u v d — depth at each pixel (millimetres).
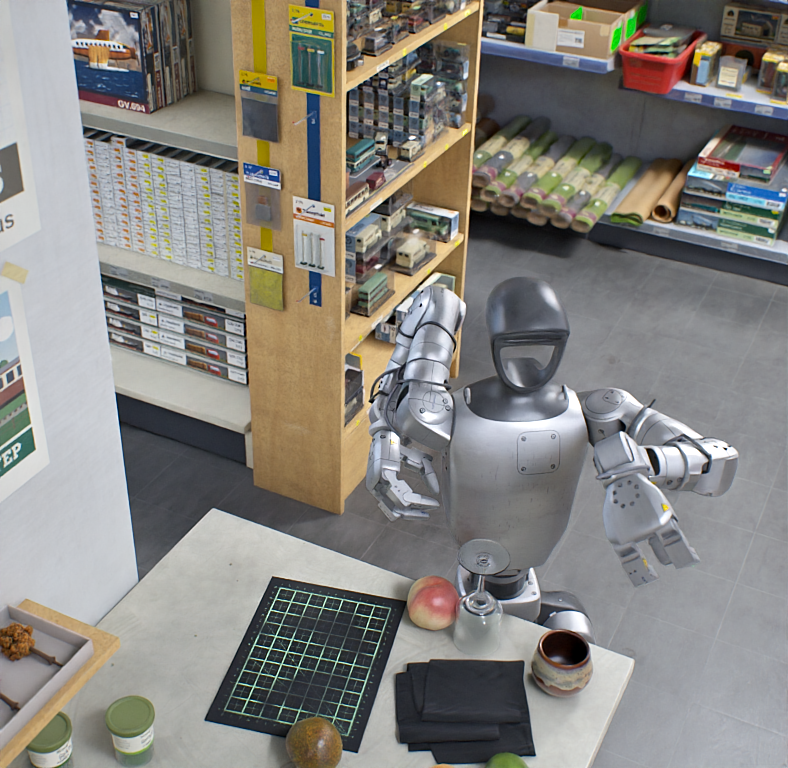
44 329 1507
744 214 4364
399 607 1833
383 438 1804
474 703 1657
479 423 1713
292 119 2685
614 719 2676
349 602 1840
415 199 3574
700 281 4440
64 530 1666
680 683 2770
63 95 1422
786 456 3527
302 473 3241
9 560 1570
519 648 1771
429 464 1824
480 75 5176
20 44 1334
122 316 3534
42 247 1461
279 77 2645
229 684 1695
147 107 3070
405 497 1762
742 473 3453
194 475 3387
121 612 1815
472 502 1764
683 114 4851
